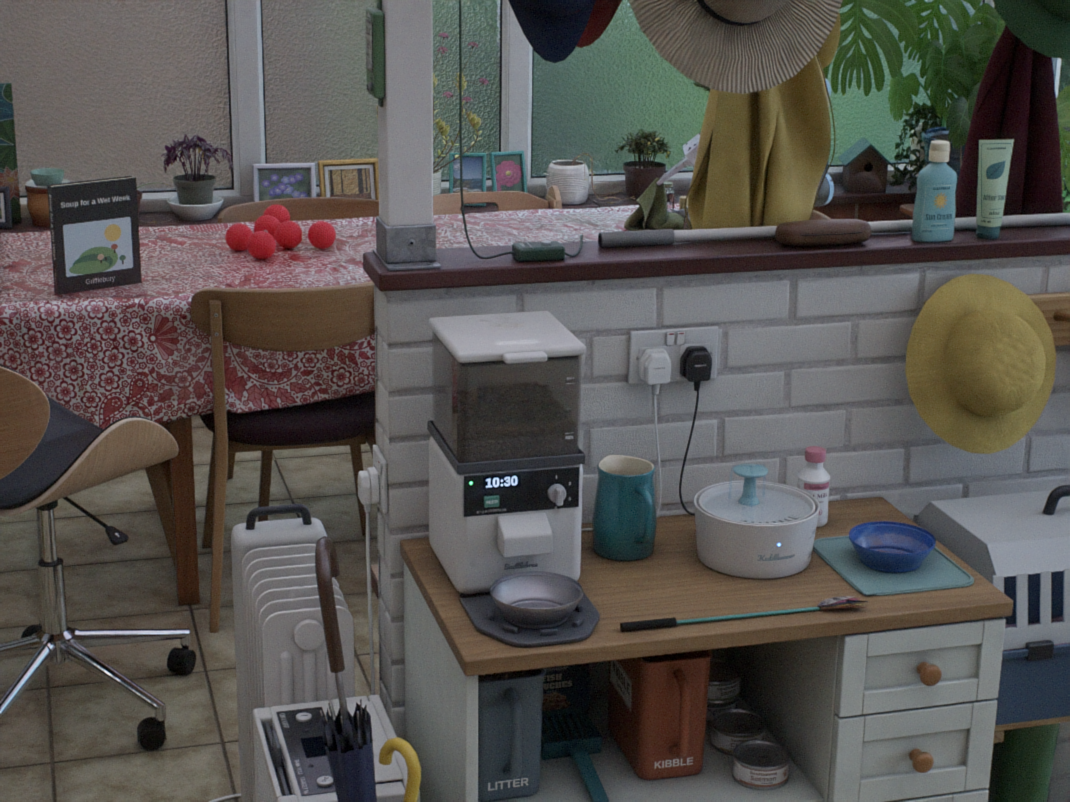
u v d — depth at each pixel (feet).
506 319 8.866
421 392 9.229
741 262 9.426
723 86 8.973
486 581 8.675
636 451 9.647
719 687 9.580
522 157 19.071
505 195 16.957
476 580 8.659
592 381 9.466
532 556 8.701
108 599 14.359
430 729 9.073
